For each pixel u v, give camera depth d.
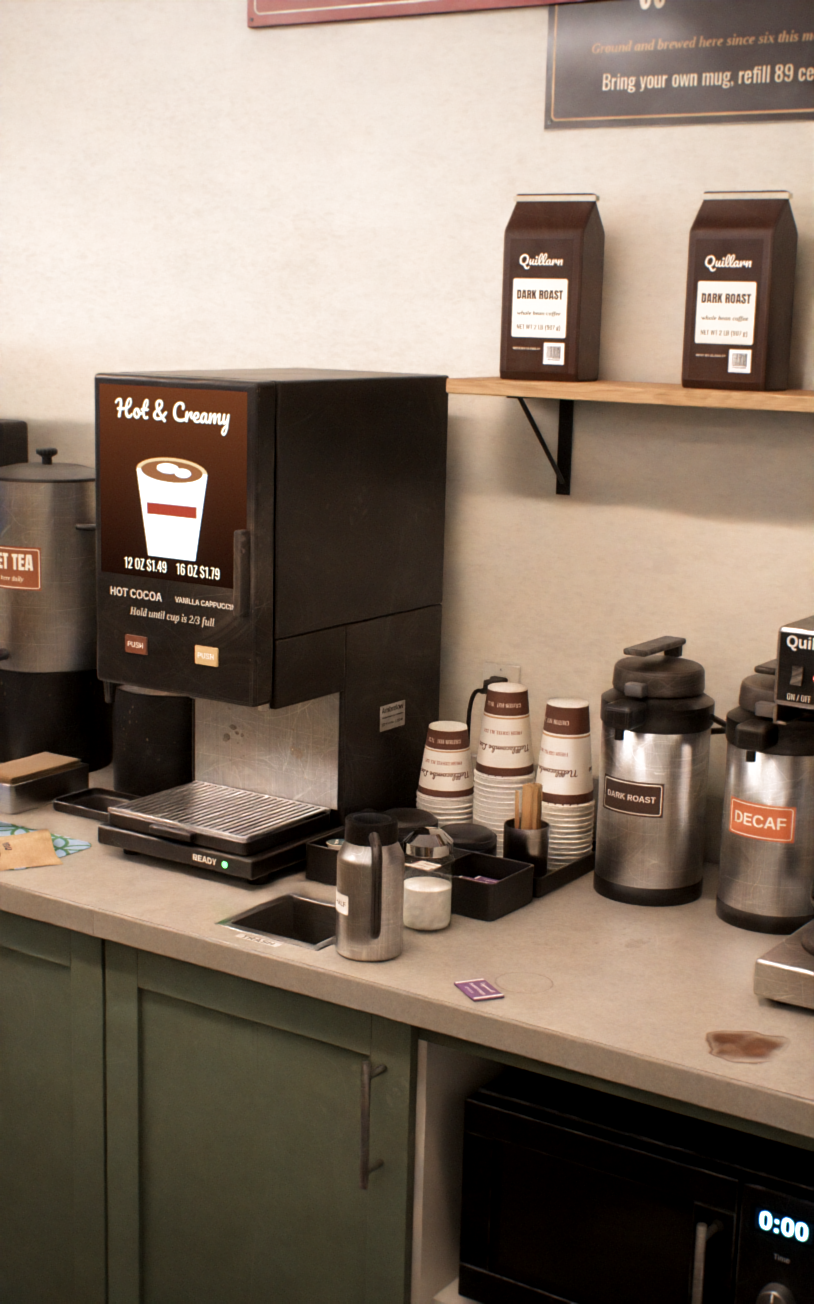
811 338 2.618
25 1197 2.752
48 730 3.206
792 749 2.443
